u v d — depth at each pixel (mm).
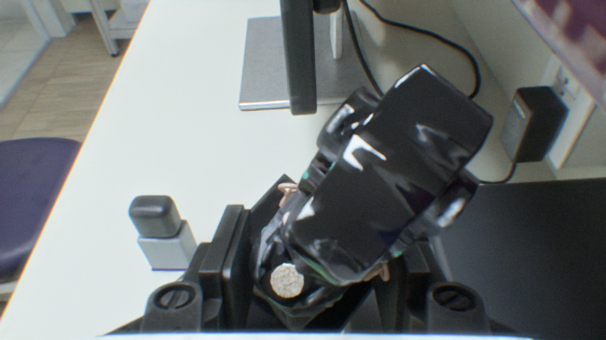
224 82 617
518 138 379
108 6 2357
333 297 125
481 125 63
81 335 367
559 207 270
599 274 237
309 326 170
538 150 385
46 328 374
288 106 563
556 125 365
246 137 532
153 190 479
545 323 220
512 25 532
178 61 664
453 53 634
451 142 64
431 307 93
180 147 526
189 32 726
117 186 487
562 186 281
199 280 103
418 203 60
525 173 464
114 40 2133
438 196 63
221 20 749
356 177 59
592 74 88
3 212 847
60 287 401
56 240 439
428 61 624
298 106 377
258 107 562
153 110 581
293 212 83
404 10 735
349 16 494
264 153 510
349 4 763
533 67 490
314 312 126
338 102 561
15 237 806
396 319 108
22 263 791
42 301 392
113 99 605
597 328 217
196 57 669
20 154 967
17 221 831
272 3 784
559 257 245
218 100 588
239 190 472
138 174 498
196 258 123
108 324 373
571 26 94
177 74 639
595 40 87
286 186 91
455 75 596
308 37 331
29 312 385
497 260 246
